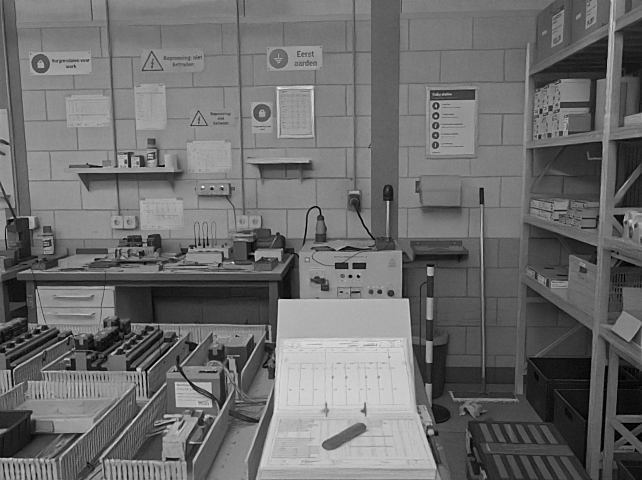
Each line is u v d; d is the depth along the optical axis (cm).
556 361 361.7
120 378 148.6
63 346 176.1
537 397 342.7
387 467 97.4
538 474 223.0
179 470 102.8
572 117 295.5
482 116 368.2
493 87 365.5
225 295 393.2
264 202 383.4
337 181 378.8
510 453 238.9
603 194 241.0
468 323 386.4
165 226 389.0
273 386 137.2
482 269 369.7
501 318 384.7
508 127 368.2
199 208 386.3
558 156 353.5
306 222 358.7
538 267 350.0
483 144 370.5
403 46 365.2
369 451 102.6
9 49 378.8
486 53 363.0
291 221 384.0
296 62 369.9
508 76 364.1
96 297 326.4
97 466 116.3
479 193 372.7
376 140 373.3
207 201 385.4
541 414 335.4
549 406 327.2
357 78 369.4
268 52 370.0
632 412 310.9
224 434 127.7
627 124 228.9
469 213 376.8
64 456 105.3
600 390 250.5
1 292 326.0
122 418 132.2
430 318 333.5
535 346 385.9
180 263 350.7
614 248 215.2
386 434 109.0
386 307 138.0
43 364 165.0
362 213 380.7
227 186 375.8
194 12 369.7
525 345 386.2
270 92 373.7
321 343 133.9
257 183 381.9
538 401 340.9
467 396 365.0
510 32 360.5
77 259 370.1
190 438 120.8
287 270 344.0
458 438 313.3
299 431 110.6
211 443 116.5
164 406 137.4
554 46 309.6
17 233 363.0
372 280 324.8
